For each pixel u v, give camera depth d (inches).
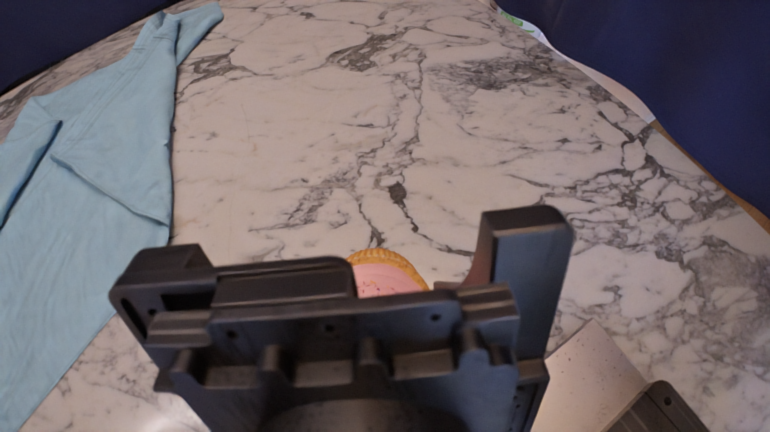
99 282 11.62
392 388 3.08
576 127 14.01
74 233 12.68
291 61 16.80
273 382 2.99
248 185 13.37
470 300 3.14
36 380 9.91
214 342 3.02
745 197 11.85
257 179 13.48
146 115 14.91
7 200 13.21
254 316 2.89
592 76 24.93
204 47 18.03
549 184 12.74
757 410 8.41
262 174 13.58
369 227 12.27
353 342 3.05
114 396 9.79
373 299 2.92
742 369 9.06
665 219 11.79
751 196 11.64
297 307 2.93
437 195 12.74
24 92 17.97
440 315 2.96
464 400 3.25
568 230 3.41
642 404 8.24
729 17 9.58
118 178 13.71
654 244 11.36
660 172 12.78
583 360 9.32
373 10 18.64
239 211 12.84
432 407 3.29
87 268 11.91
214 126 15.00
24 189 14.02
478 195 12.66
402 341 3.06
